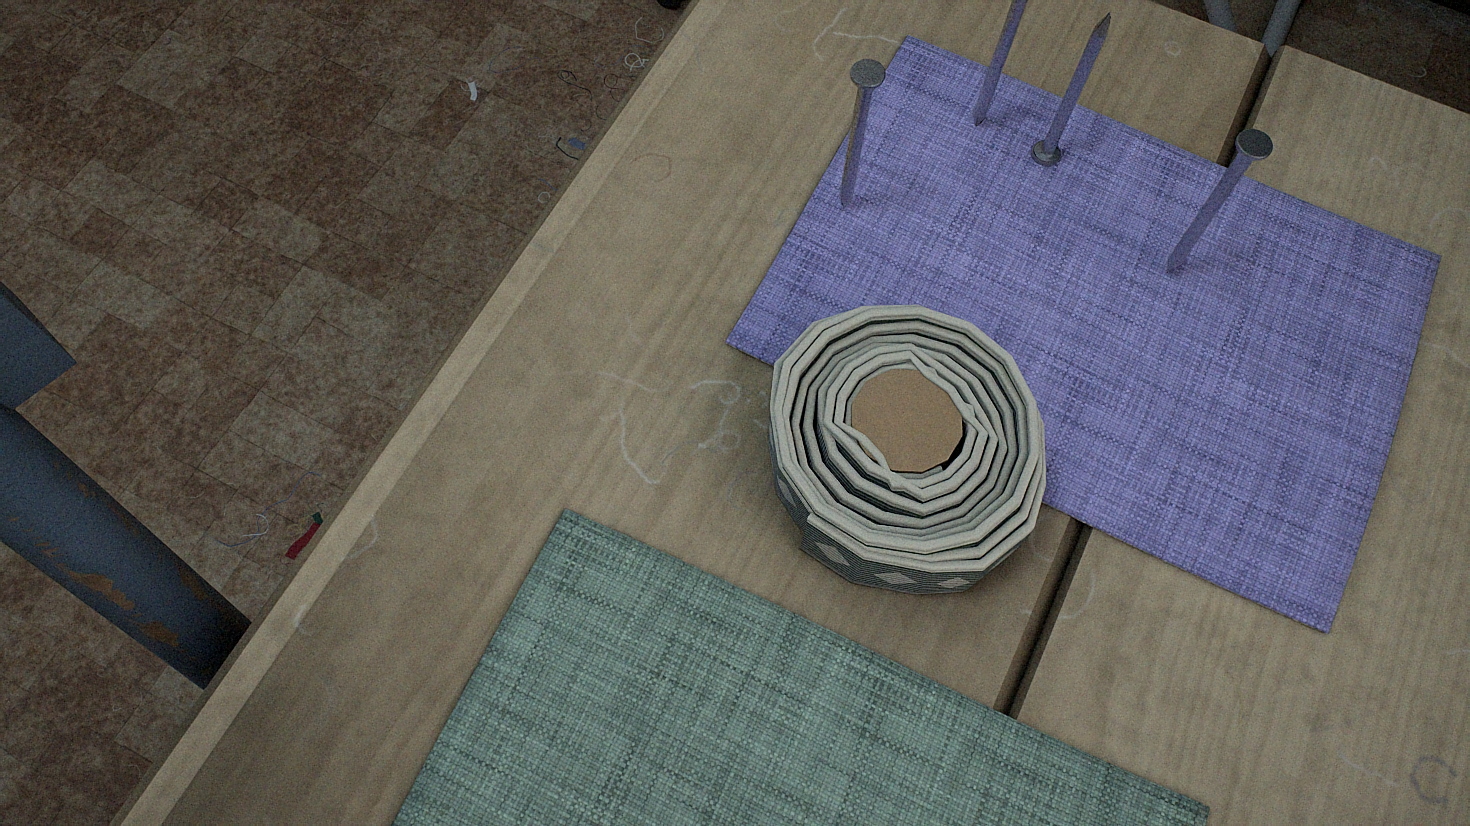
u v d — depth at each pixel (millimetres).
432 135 1210
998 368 247
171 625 248
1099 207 294
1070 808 232
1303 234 292
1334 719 242
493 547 254
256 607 994
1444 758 239
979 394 246
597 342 276
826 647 245
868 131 303
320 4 1283
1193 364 276
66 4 1276
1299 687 244
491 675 241
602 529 255
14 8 1272
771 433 251
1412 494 264
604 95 1237
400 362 1096
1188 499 261
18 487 202
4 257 1137
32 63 1240
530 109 1227
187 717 240
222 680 241
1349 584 254
